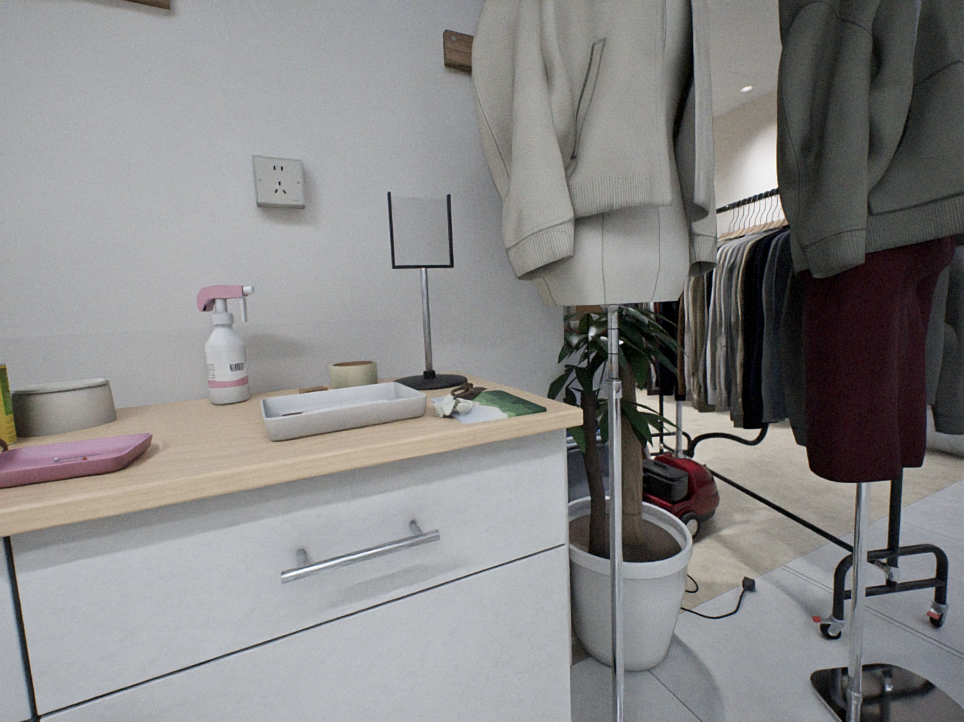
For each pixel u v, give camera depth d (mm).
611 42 637
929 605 1382
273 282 830
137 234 737
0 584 363
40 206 682
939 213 768
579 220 705
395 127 907
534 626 603
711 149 731
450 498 534
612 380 847
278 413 599
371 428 524
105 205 716
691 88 785
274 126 812
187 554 419
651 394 2132
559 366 1127
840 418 897
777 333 1342
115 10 704
